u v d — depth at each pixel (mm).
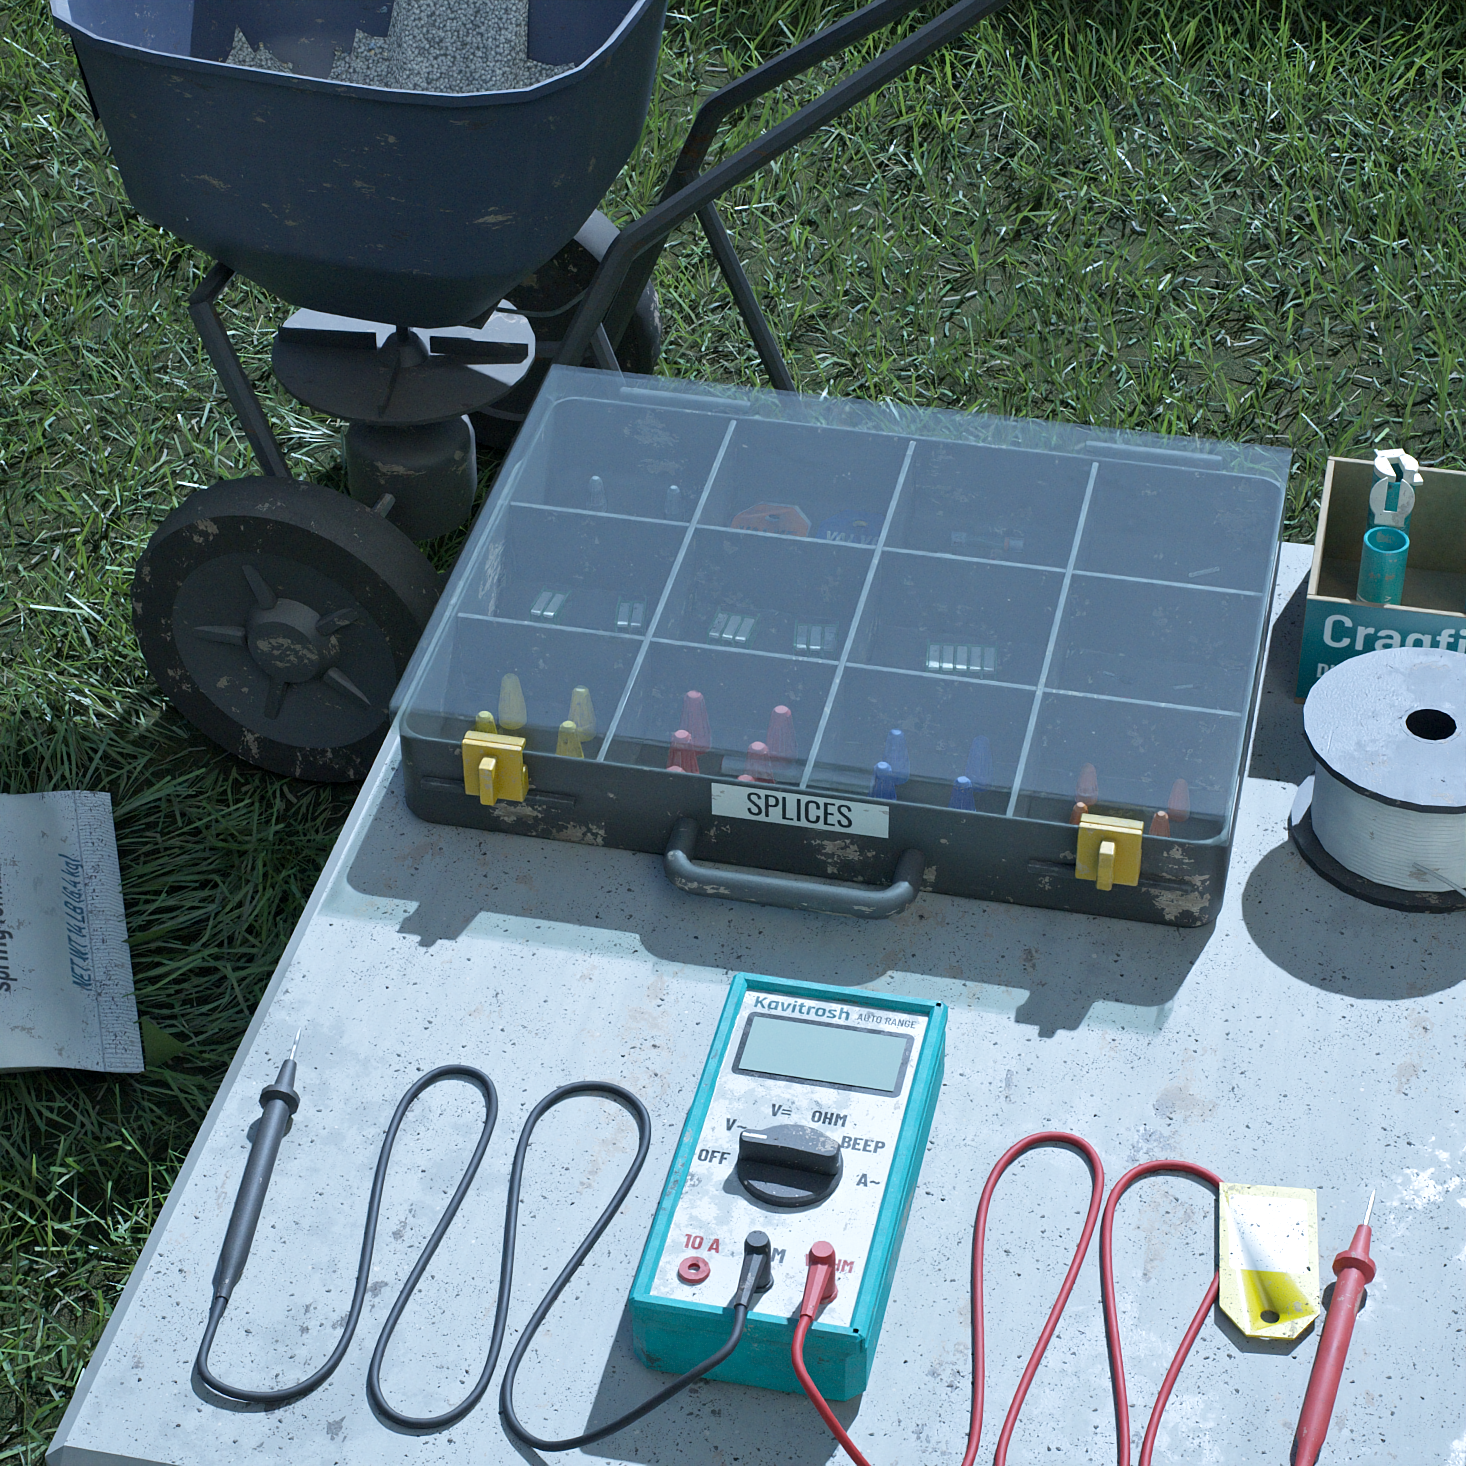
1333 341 3004
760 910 1339
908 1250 1201
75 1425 1144
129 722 2616
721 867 1359
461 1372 1160
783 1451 1132
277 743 2536
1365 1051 1275
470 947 1324
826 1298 1136
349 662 2481
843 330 3004
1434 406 2933
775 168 3196
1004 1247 1201
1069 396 2950
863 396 2944
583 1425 1142
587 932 1330
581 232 2732
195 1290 1190
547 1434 1139
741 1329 1107
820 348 3009
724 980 1308
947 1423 1141
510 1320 1178
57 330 2996
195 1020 2356
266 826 2500
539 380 2841
